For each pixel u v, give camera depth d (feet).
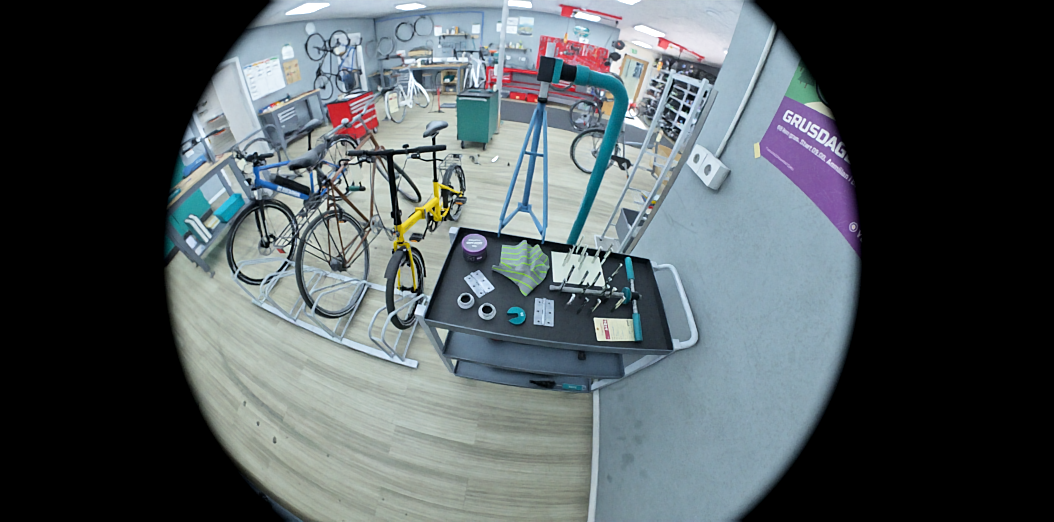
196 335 2.873
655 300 2.278
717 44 7.101
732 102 1.521
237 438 1.993
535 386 3.522
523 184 8.706
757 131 1.273
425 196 7.649
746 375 1.196
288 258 5.018
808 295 0.816
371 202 5.158
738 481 0.807
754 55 1.062
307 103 11.551
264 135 9.110
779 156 1.075
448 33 15.589
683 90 16.578
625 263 2.422
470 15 14.463
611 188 9.396
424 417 3.469
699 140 2.147
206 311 3.414
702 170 1.955
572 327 2.005
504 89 19.806
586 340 1.929
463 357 2.673
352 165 3.327
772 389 0.914
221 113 8.901
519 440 3.395
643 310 2.182
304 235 3.088
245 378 2.881
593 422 3.637
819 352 0.639
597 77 1.967
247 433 2.174
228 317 3.594
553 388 3.446
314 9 6.169
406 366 4.045
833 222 0.648
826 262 0.699
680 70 16.341
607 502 2.248
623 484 2.145
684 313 2.212
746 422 1.019
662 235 2.919
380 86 18.594
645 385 2.583
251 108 7.395
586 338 1.942
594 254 2.633
